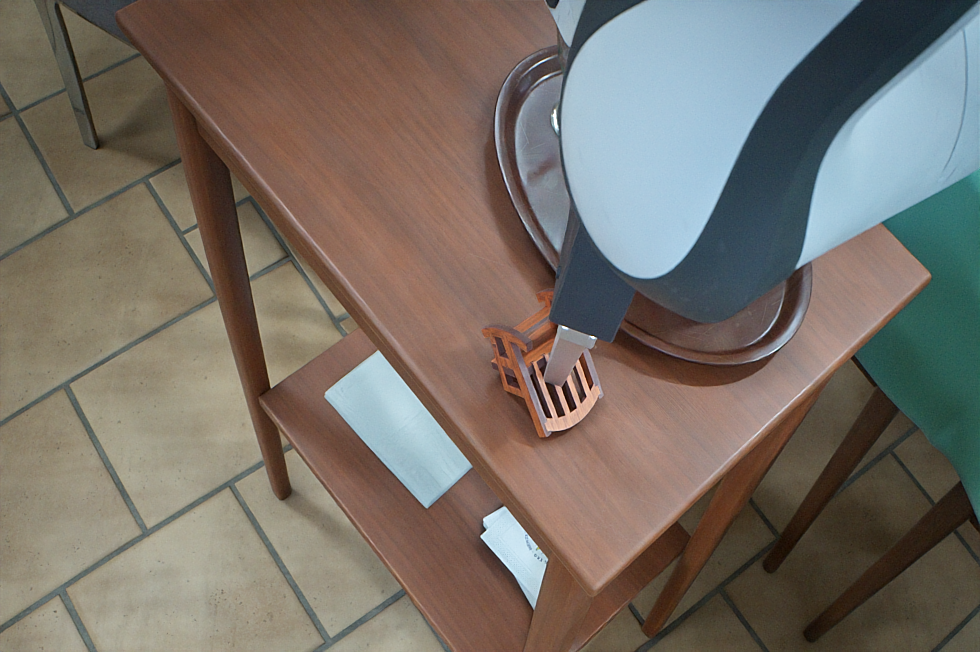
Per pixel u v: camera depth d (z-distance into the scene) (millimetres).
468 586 1056
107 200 1458
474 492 1098
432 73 689
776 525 1428
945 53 251
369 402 1113
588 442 599
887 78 199
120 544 1266
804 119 212
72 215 1440
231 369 1382
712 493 1431
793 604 1386
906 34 183
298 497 1327
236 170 736
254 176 634
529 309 627
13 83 1517
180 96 657
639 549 580
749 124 222
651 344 612
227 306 955
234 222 869
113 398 1338
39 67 1537
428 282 622
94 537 1264
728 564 1393
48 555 1246
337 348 1137
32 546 1246
